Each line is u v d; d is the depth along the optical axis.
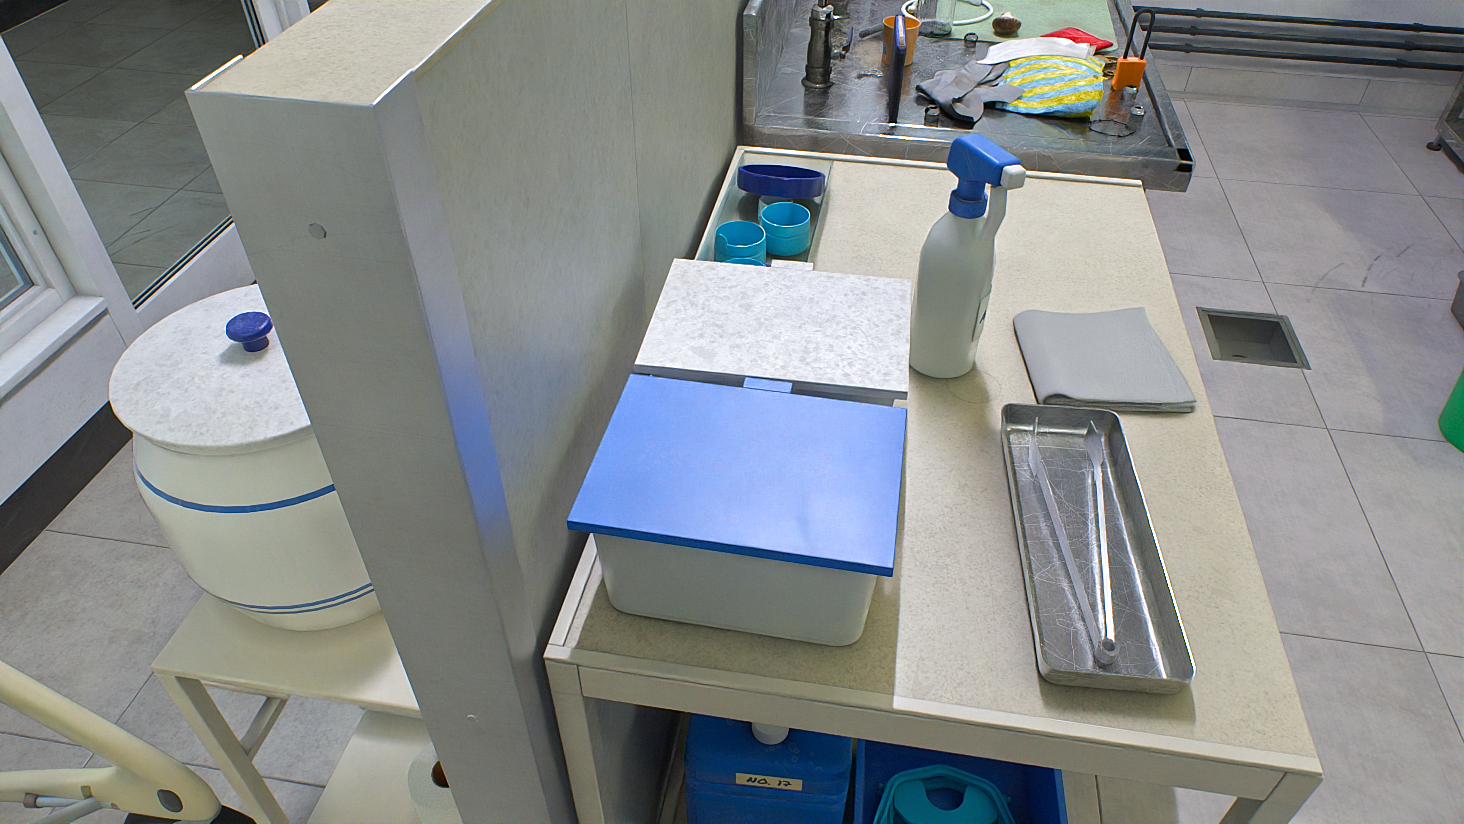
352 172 0.428
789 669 0.721
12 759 1.504
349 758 1.327
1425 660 1.680
